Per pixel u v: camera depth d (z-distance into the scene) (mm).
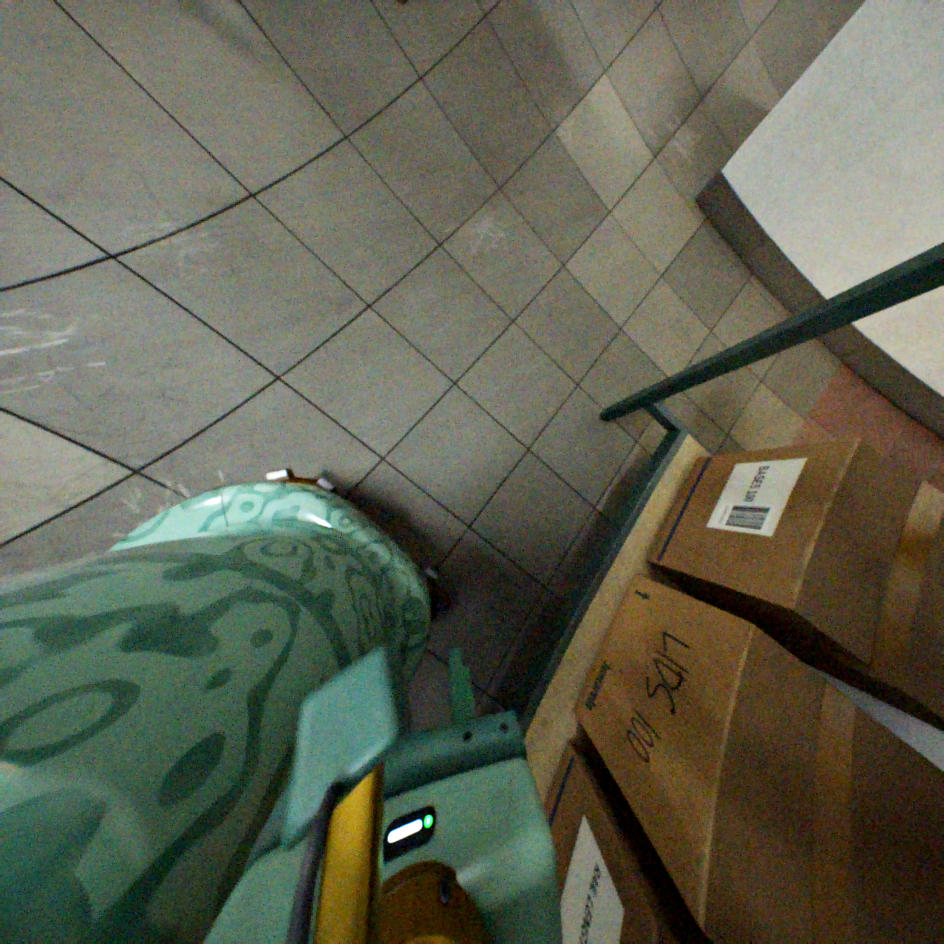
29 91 577
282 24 706
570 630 517
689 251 1030
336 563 290
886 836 379
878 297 368
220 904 134
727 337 1040
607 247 927
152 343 560
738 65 1148
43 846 109
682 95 1069
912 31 782
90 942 110
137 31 630
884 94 825
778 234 1018
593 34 975
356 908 61
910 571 432
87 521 510
